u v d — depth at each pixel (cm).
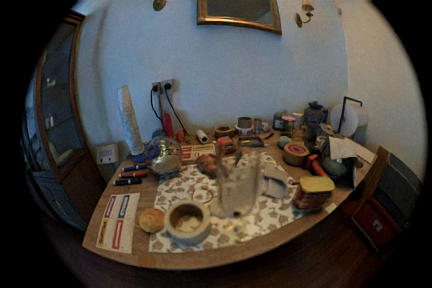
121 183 35.5
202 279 47.7
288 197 31.5
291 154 44.1
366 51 46.9
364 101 78.7
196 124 77.4
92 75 42.1
